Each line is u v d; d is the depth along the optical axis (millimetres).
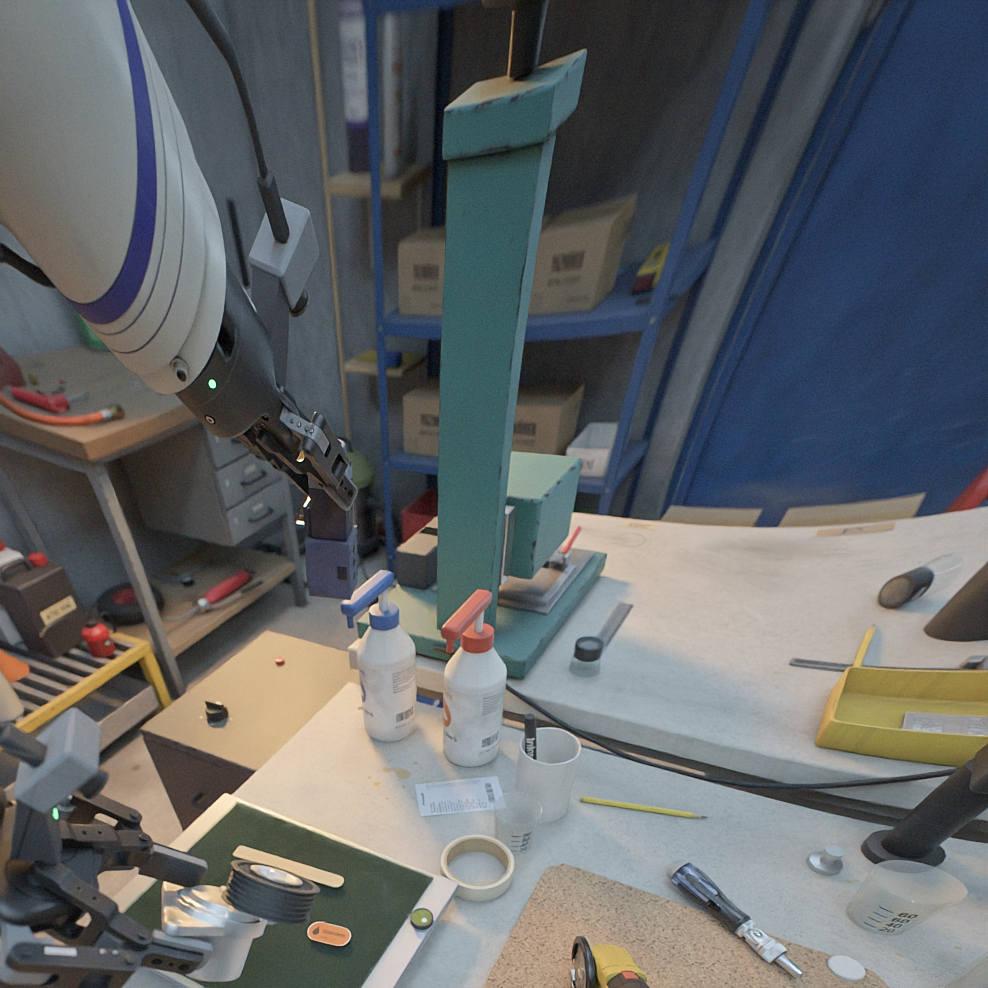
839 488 2653
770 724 864
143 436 1966
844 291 2444
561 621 1032
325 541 625
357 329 2914
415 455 2741
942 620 946
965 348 2440
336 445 514
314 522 616
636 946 696
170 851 393
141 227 393
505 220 686
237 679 1256
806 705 886
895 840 745
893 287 2420
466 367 755
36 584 2034
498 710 858
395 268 2739
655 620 1062
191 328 425
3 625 2185
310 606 2961
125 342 425
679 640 1017
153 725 1167
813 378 2536
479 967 694
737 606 1072
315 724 1009
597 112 2358
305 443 492
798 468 2659
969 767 677
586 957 596
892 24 2271
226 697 1216
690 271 2219
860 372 2503
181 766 1179
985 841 888
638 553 1228
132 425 1931
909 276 2407
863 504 2419
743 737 850
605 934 708
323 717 1021
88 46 372
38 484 2352
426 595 1085
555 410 2409
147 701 2310
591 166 2392
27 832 299
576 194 2425
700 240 2351
